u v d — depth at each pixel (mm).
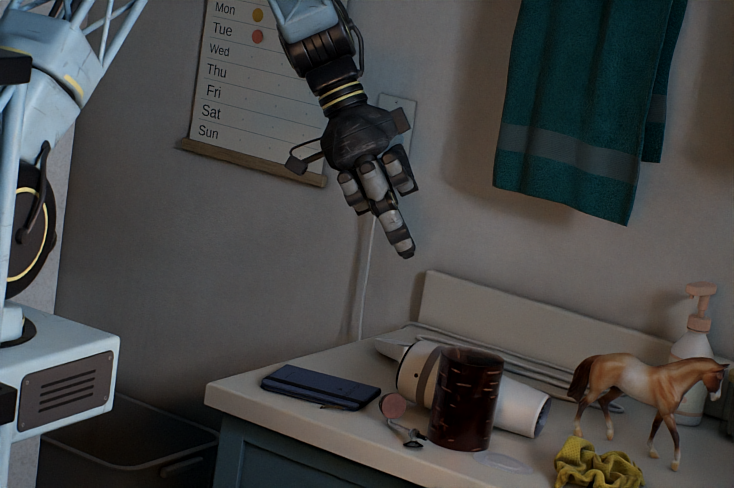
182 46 2929
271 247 2873
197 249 2962
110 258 3077
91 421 3097
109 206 3064
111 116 3037
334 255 2804
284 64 2806
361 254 2774
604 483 2046
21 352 1564
